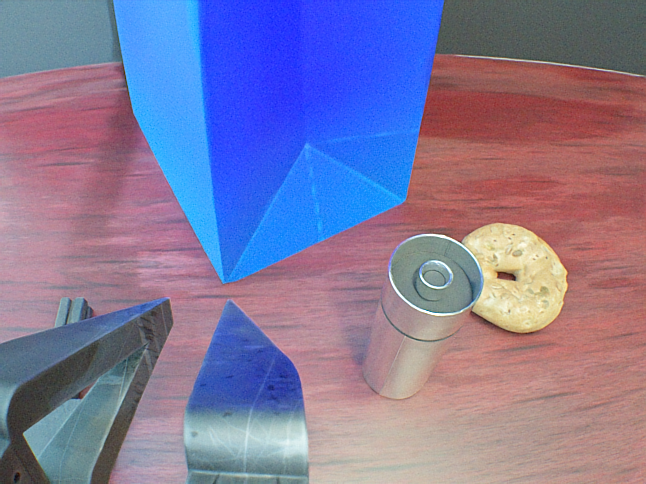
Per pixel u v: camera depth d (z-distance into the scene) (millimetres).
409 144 349
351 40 272
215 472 67
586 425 283
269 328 326
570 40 548
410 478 264
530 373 309
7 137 447
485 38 548
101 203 392
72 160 425
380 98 309
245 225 321
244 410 70
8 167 418
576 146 468
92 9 474
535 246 343
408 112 323
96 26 493
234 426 68
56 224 375
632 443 272
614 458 267
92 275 346
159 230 376
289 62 268
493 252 349
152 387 294
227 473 67
